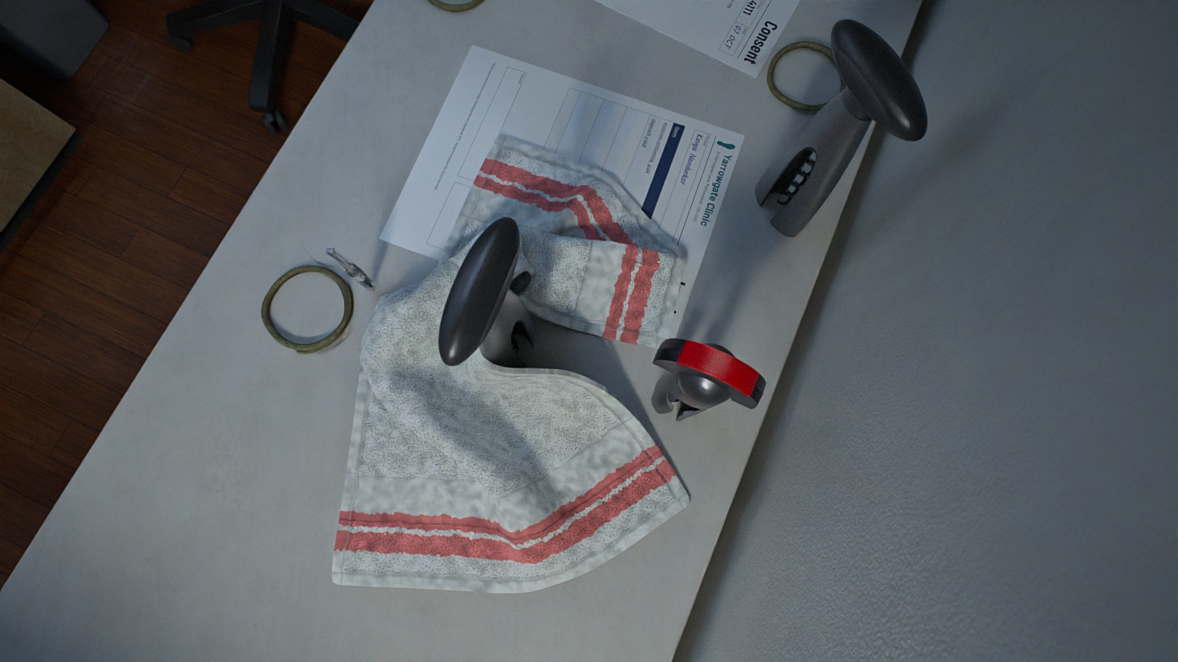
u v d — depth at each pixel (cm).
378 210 51.5
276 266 50.3
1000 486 21.1
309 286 49.9
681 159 52.9
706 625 45.5
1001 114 33.9
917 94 32.9
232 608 44.2
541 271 48.1
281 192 51.8
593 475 46.3
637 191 52.1
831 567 30.4
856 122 36.8
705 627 45.5
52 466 129.4
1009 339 24.2
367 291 49.9
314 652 43.6
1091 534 16.7
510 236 31.1
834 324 46.8
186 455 46.7
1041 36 33.3
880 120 34.2
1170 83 21.5
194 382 48.0
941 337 29.6
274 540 45.3
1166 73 21.9
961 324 28.3
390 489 45.9
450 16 56.1
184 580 44.6
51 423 131.4
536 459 46.4
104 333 136.2
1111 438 17.4
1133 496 16.0
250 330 49.0
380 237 50.9
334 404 47.7
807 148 42.0
